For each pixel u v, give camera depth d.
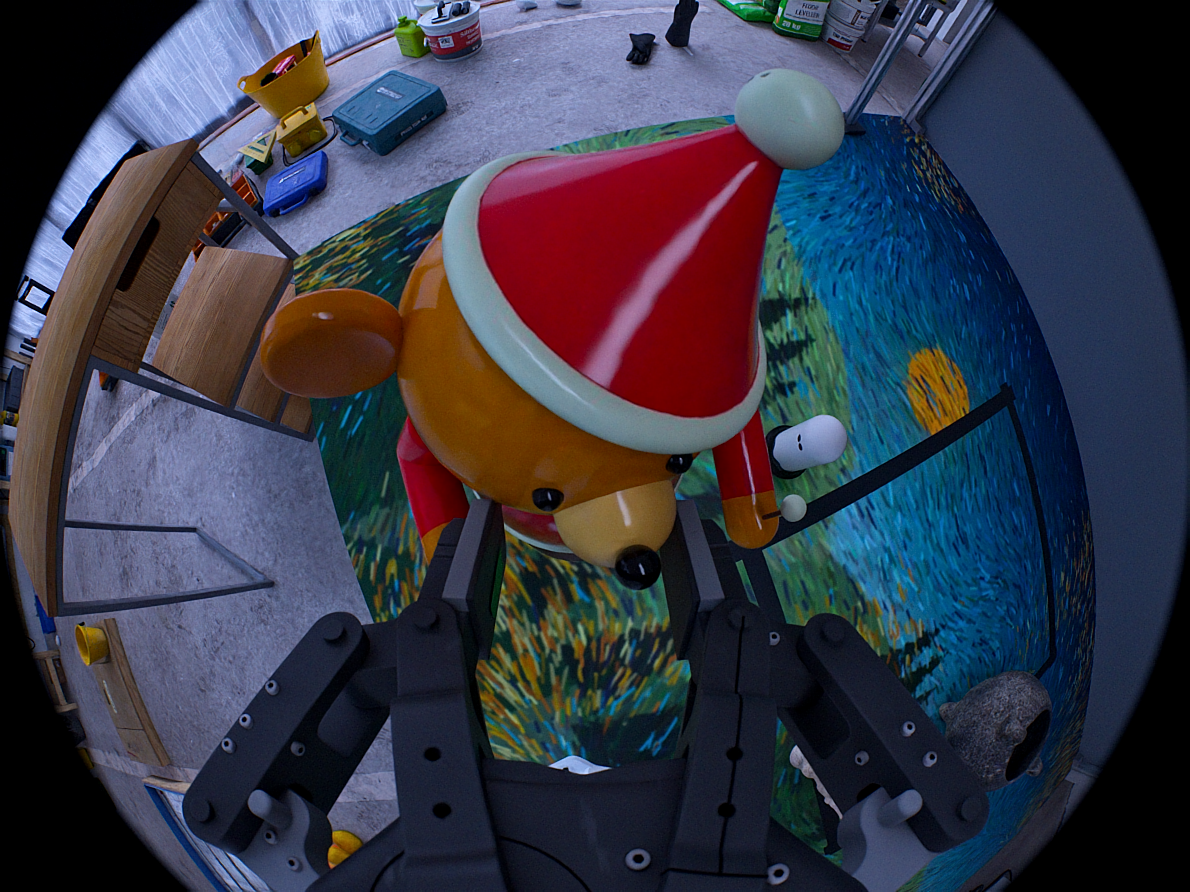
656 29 1.687
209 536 1.268
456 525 0.110
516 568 0.498
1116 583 0.415
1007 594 0.492
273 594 1.262
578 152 0.582
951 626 0.487
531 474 0.086
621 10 1.724
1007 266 0.583
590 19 1.698
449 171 1.500
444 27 1.362
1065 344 0.506
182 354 0.894
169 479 1.308
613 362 0.070
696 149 0.061
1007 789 0.424
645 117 1.554
